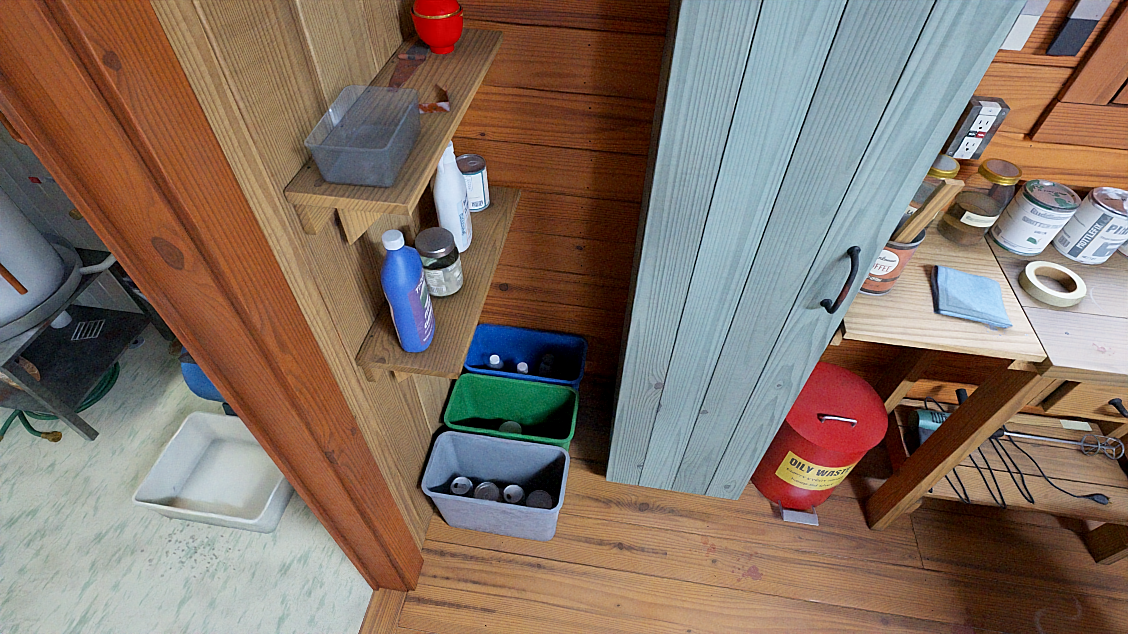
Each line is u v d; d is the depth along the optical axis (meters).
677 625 1.531
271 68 0.725
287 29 0.748
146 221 0.605
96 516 1.697
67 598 1.547
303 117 0.808
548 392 1.736
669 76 0.783
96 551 1.630
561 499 1.479
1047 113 1.128
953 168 1.144
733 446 1.463
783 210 0.915
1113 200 1.169
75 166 0.561
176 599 1.550
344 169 0.813
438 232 1.109
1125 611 1.575
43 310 1.641
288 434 0.940
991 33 0.686
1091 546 1.680
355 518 1.192
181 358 0.829
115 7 0.485
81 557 1.618
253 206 0.724
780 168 0.861
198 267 0.650
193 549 1.639
